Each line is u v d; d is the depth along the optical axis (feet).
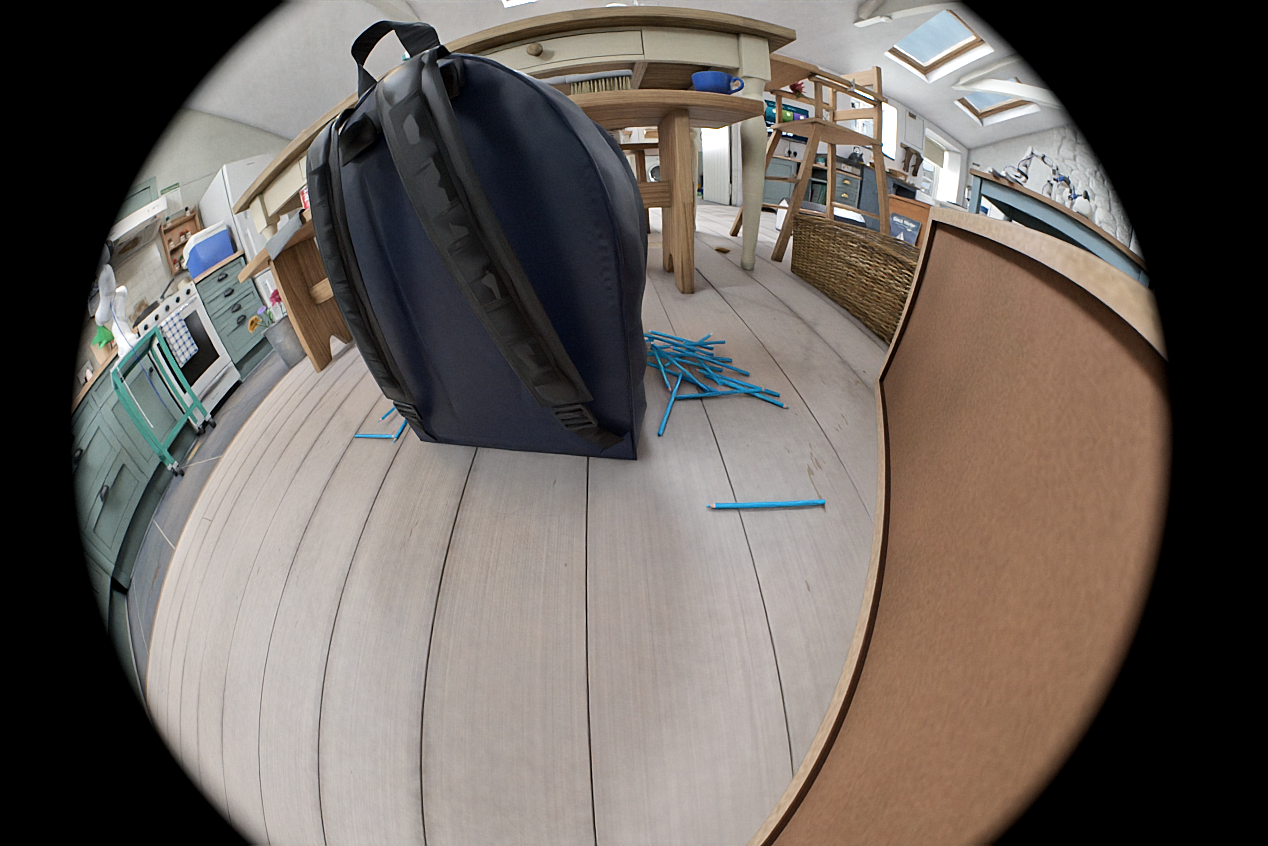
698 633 0.654
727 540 0.824
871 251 1.379
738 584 0.730
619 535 0.871
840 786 0.221
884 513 0.731
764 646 0.602
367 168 0.398
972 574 0.268
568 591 0.761
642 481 0.998
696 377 1.366
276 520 0.928
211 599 0.490
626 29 0.919
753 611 0.672
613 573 0.791
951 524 0.392
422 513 0.961
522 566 0.818
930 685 0.224
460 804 0.315
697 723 0.494
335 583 0.742
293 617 0.607
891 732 0.229
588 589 0.763
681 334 1.660
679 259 1.985
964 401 0.448
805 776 0.312
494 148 0.408
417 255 0.596
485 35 0.742
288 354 2.527
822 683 0.498
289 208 1.537
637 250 0.614
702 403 1.249
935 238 0.615
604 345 0.742
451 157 0.337
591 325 0.706
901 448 0.792
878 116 1.373
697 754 0.437
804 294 2.106
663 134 1.563
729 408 1.206
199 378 2.095
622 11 0.714
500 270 0.509
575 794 0.377
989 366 0.347
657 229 4.419
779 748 0.408
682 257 1.921
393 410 1.392
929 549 0.443
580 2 2.372
